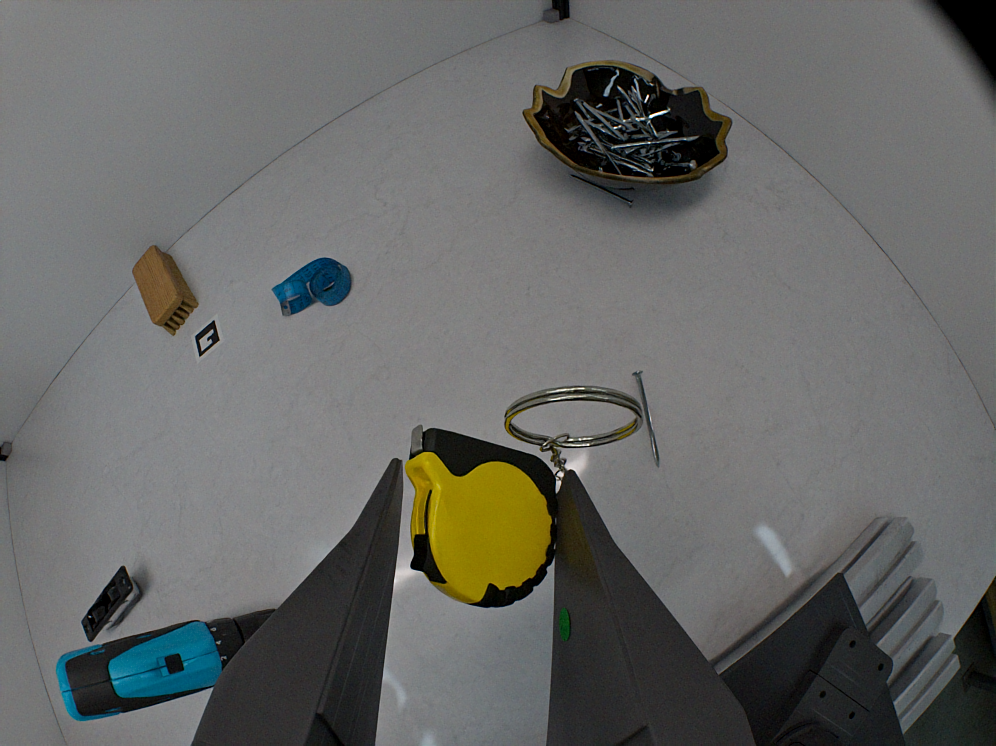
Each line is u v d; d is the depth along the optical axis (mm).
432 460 97
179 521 368
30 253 331
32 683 374
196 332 415
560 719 89
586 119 325
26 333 407
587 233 325
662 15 287
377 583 88
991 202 106
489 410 314
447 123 394
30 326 405
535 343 316
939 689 134
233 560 343
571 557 96
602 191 326
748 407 264
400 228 373
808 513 235
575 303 315
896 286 236
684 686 55
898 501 210
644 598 72
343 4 305
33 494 466
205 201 449
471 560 96
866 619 175
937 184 149
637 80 287
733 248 289
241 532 347
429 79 424
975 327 172
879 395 231
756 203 290
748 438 260
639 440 282
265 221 427
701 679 56
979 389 188
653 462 276
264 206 435
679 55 317
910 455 213
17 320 382
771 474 250
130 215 394
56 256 362
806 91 216
